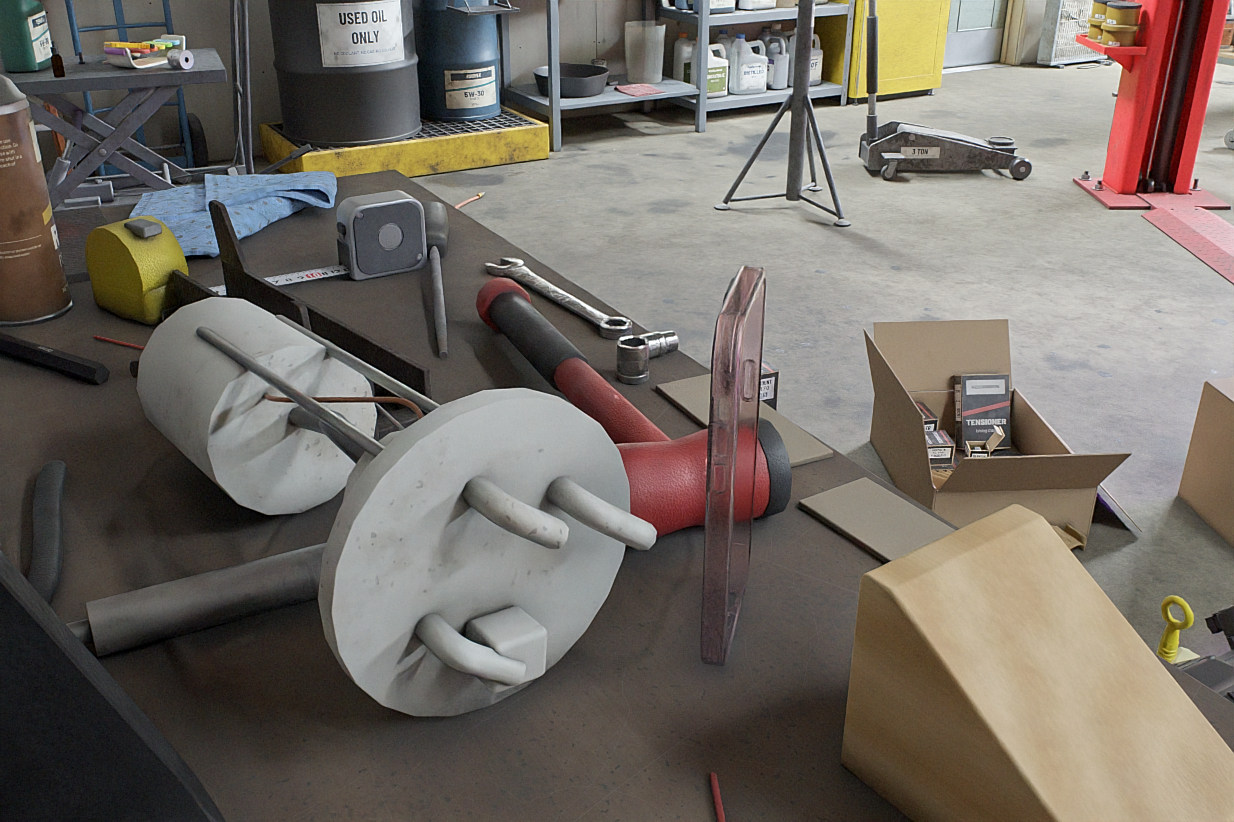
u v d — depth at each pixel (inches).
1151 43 171.05
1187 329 133.28
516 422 17.95
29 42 145.12
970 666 16.12
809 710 19.66
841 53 241.70
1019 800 15.49
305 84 183.09
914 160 191.20
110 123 161.02
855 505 25.35
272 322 25.36
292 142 189.58
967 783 16.22
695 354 126.86
